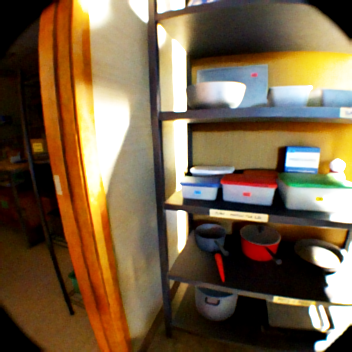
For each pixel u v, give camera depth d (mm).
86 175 506
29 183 4150
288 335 832
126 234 718
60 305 1168
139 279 829
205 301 897
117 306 652
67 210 541
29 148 836
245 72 920
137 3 652
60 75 445
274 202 745
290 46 777
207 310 954
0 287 1231
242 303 1068
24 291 1246
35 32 1959
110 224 627
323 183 622
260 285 770
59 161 502
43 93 478
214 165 1104
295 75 856
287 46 780
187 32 688
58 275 1019
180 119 662
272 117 592
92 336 974
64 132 485
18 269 1475
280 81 886
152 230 924
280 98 601
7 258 1603
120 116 639
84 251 581
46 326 994
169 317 937
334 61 778
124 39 613
